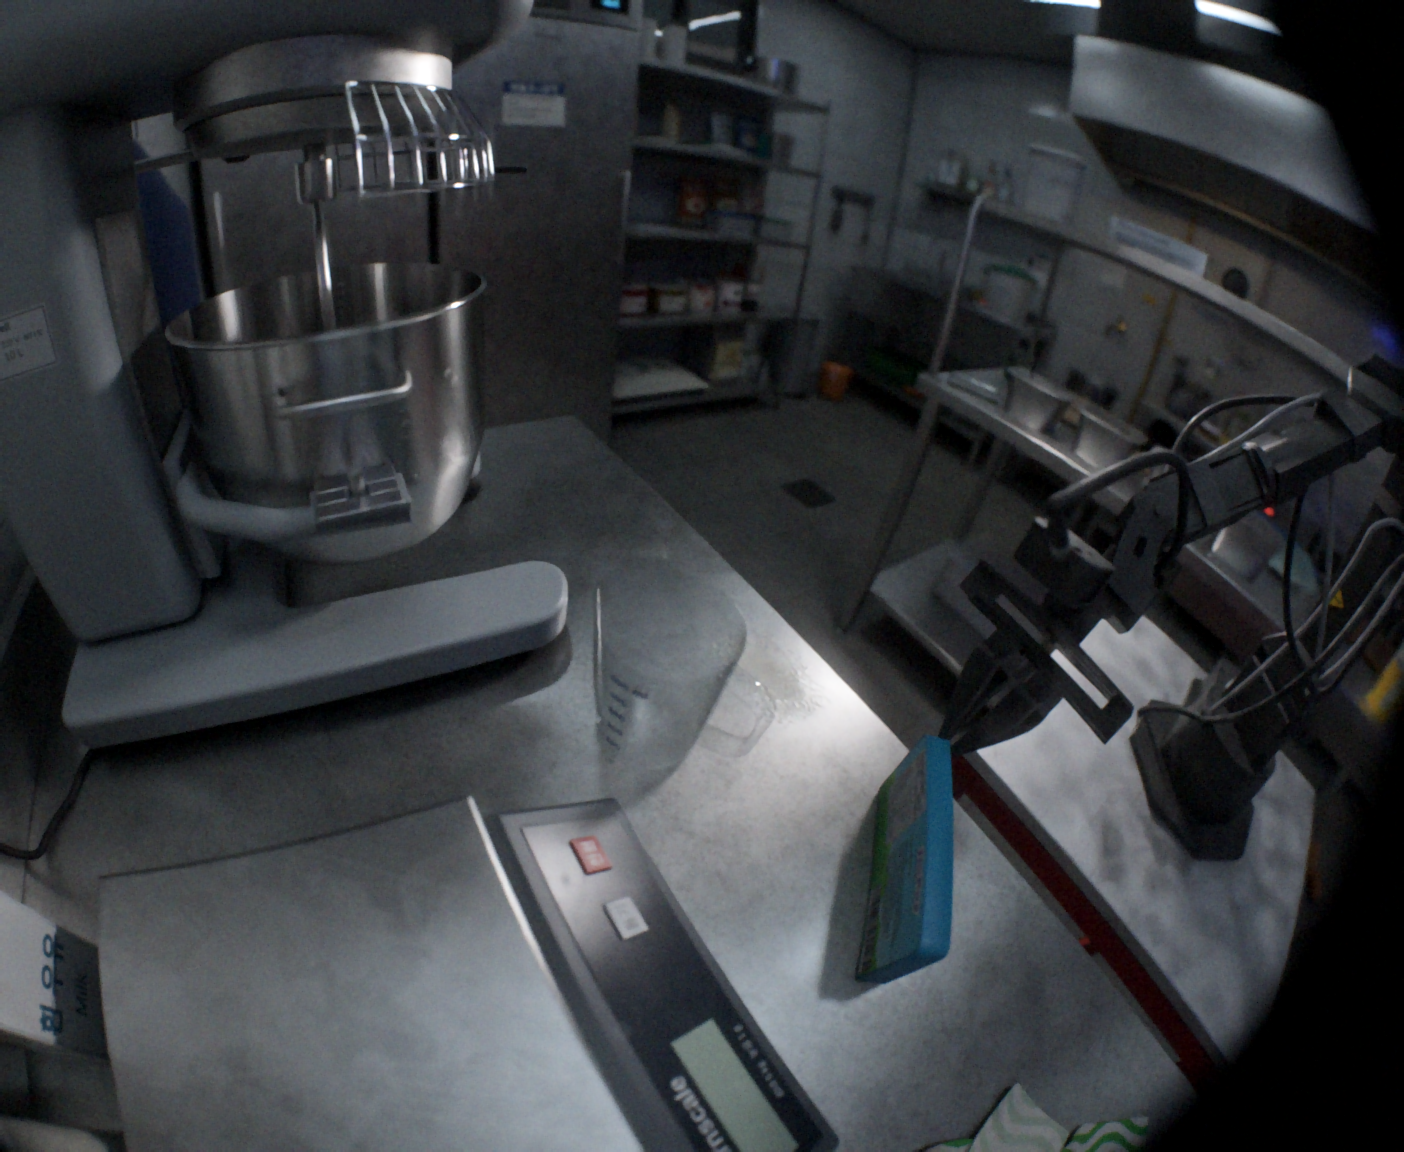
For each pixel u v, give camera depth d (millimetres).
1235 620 642
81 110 182
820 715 405
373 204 1440
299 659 364
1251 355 1327
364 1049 142
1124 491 792
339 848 215
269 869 200
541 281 1826
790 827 326
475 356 383
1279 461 162
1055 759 356
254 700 342
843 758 370
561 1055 149
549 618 423
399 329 305
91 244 226
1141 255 628
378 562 533
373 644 383
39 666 331
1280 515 1077
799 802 342
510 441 754
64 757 300
